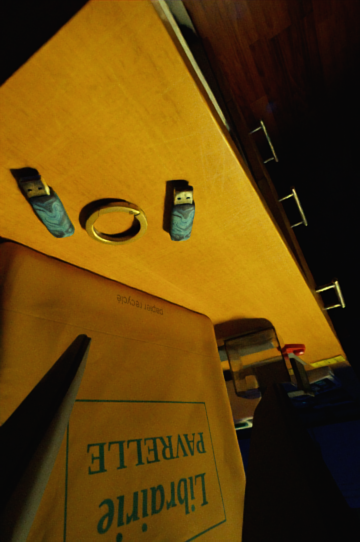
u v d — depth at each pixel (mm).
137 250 250
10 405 169
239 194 211
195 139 168
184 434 266
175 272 289
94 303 252
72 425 193
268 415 75
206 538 236
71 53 125
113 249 244
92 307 249
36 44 124
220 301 362
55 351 206
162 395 265
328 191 1643
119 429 217
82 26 118
